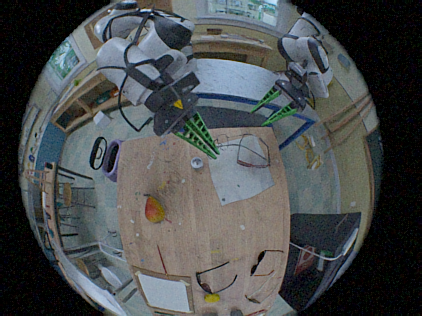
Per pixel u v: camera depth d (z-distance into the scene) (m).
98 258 0.808
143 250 0.348
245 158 0.452
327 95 0.123
